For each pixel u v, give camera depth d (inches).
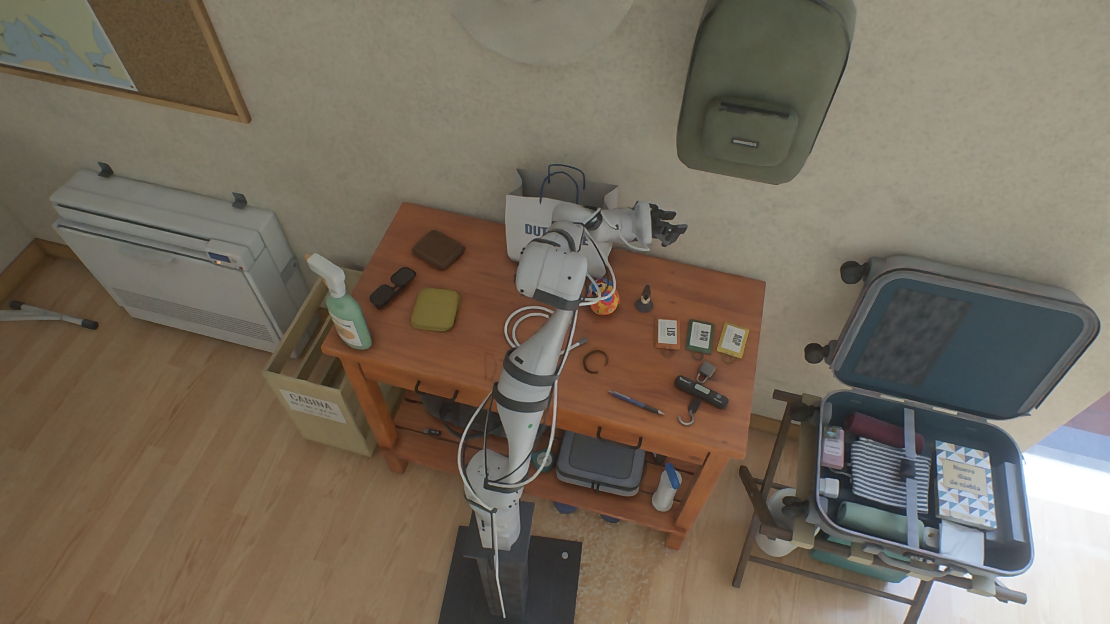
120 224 82.53
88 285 105.28
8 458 88.98
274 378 77.72
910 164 55.64
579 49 50.90
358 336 61.84
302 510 86.18
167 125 76.24
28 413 92.71
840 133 55.06
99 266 89.92
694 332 65.86
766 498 78.02
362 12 57.73
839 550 65.00
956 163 54.48
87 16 65.48
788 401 74.50
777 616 80.68
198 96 70.38
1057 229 56.89
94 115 78.21
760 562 80.66
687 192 64.22
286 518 85.54
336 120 68.73
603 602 80.97
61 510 85.30
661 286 69.18
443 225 73.07
